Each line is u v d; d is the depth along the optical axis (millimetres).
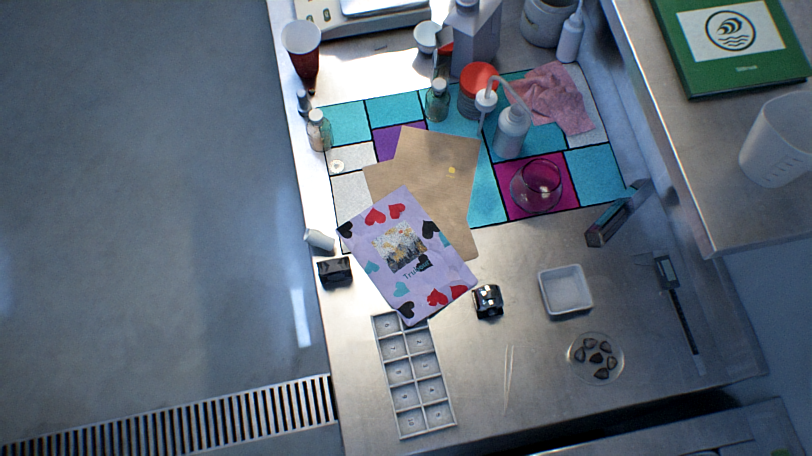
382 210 1287
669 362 1192
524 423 1151
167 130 2358
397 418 1148
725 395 1247
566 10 1332
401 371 1177
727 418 1158
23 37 2495
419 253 1258
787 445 1056
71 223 2225
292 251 2197
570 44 1369
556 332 1210
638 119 1331
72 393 2023
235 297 2138
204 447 1970
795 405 1046
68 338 2084
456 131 1357
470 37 1257
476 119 1359
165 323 2104
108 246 2197
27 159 2310
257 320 2111
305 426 1995
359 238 1268
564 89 1362
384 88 1397
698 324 1218
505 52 1433
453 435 1142
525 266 1256
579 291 1234
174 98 2407
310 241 1221
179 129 2360
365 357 1190
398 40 1442
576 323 1217
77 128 2357
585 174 1324
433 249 1260
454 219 1282
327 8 1410
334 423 1998
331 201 1301
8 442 1970
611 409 1162
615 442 1141
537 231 1282
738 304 1129
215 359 2065
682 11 837
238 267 2175
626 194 1263
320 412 2010
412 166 1320
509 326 1213
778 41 822
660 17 838
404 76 1408
